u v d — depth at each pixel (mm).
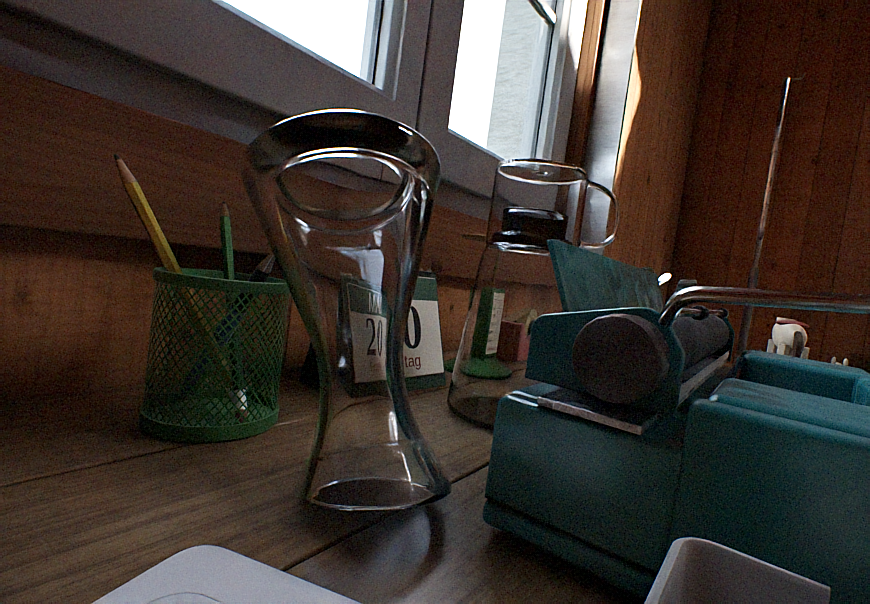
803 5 1750
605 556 184
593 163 988
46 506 195
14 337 303
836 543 144
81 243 325
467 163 684
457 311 715
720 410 163
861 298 139
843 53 1679
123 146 322
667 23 1430
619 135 959
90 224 313
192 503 212
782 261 1763
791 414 162
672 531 170
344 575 178
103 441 261
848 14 1675
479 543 211
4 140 274
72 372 331
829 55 1702
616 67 967
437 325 488
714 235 1894
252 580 147
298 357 487
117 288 347
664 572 96
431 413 389
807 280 1718
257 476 245
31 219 288
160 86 366
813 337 1703
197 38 367
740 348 1422
